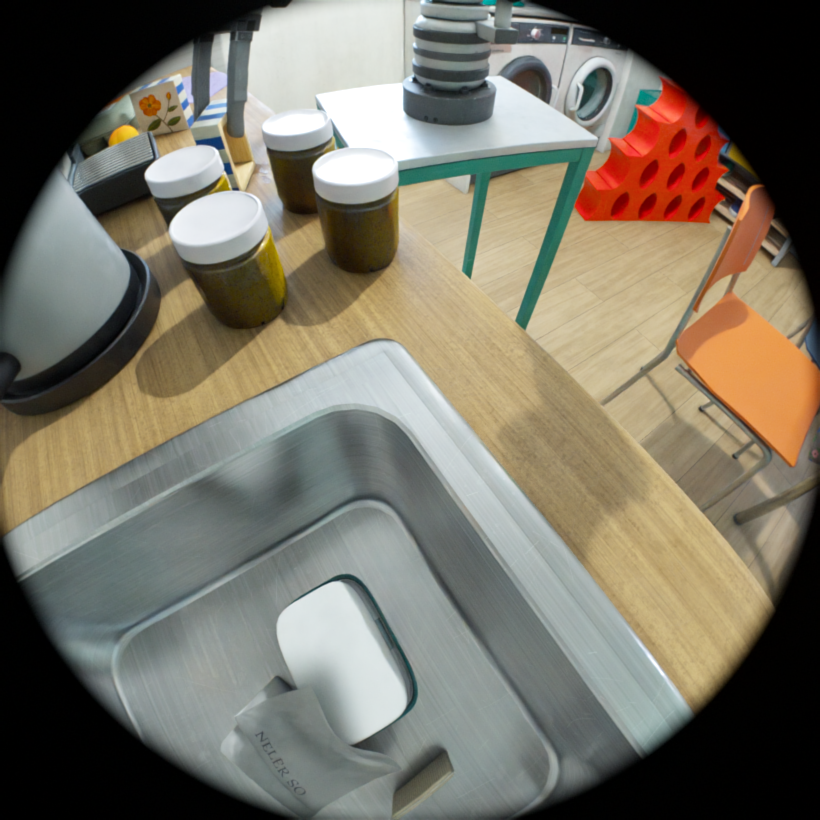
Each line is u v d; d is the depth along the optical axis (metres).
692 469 1.176
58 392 0.244
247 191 0.405
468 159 0.570
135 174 0.374
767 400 0.785
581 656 0.179
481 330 0.295
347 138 0.580
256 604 0.343
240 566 0.357
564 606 0.192
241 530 0.309
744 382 0.816
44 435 0.246
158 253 0.350
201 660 0.316
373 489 0.373
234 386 0.267
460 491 0.225
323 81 1.702
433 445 0.241
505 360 0.279
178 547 0.273
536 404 0.260
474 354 0.282
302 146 0.316
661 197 1.786
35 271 0.198
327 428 0.271
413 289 0.318
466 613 0.330
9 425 0.250
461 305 0.309
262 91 1.591
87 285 0.238
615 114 2.108
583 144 0.605
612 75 1.821
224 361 0.279
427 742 0.286
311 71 1.633
